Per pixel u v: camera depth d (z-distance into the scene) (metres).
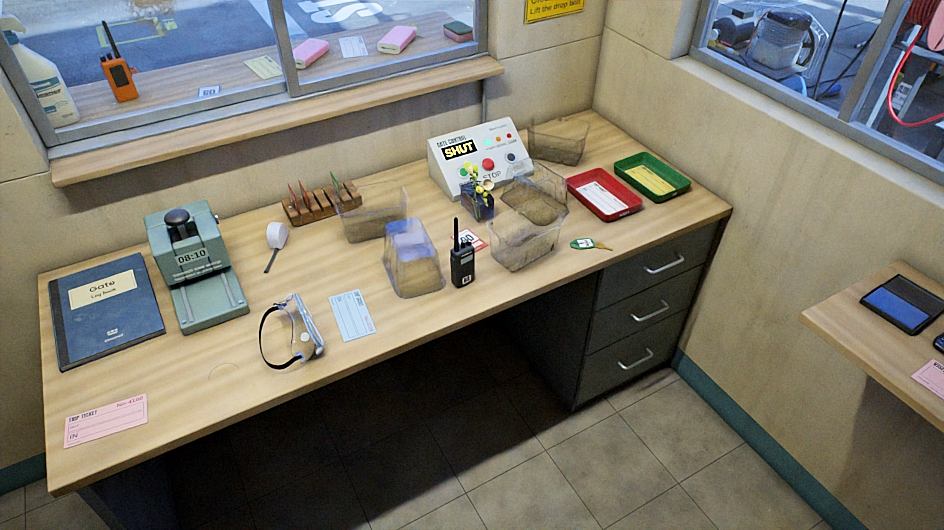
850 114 1.417
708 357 2.038
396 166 1.873
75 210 1.473
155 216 1.446
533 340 2.164
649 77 1.843
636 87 1.907
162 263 1.367
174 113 1.543
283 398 1.260
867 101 3.189
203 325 1.371
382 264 1.542
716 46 3.213
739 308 1.835
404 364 2.252
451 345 2.318
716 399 2.073
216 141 1.492
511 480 1.914
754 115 1.559
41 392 1.730
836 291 1.521
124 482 1.415
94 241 1.543
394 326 1.388
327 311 1.422
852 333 1.187
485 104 1.877
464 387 2.175
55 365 1.306
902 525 1.581
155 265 1.540
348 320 1.399
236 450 1.992
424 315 1.413
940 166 1.296
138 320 1.378
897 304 1.225
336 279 1.502
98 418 1.207
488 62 1.813
